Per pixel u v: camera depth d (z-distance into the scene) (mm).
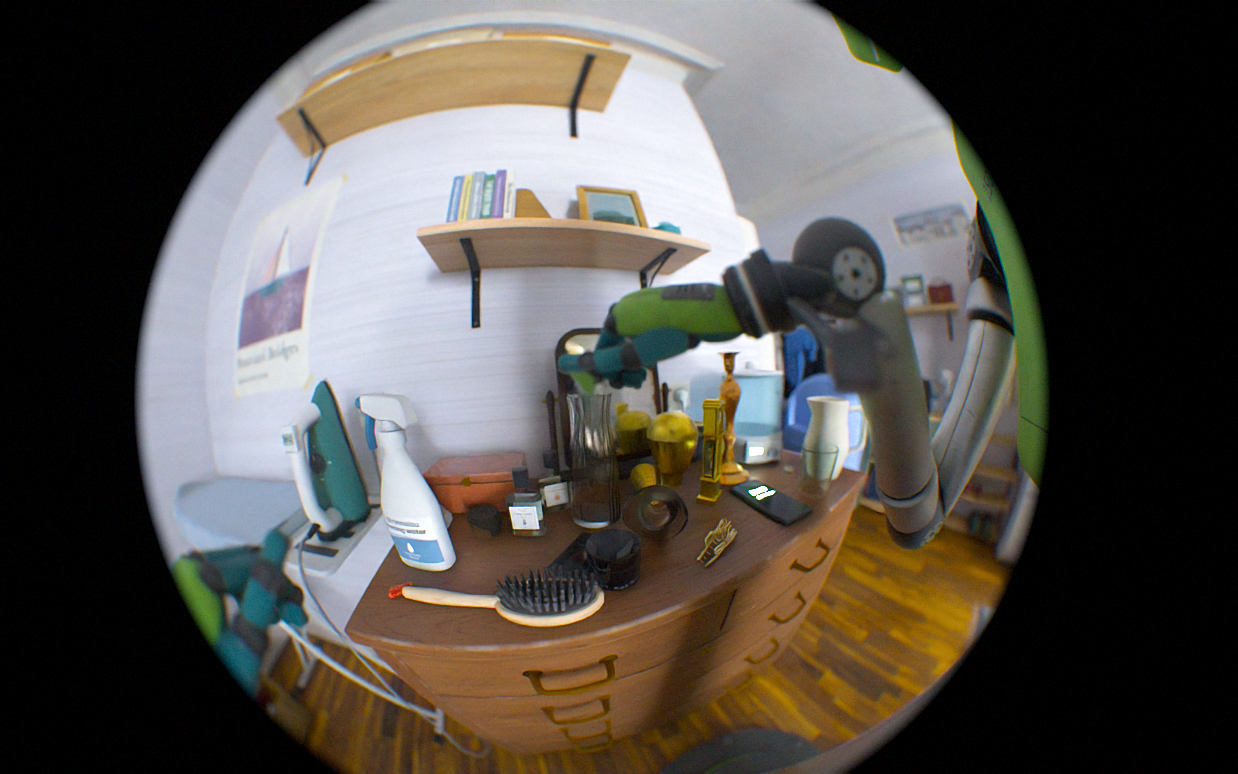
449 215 383
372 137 345
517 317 573
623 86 562
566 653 182
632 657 207
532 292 577
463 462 456
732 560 247
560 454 626
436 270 506
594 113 554
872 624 334
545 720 192
